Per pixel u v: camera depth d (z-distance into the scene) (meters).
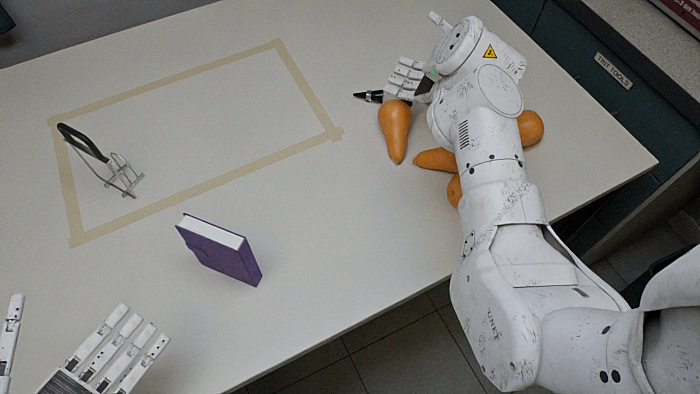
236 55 0.980
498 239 0.456
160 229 0.759
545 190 0.813
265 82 0.939
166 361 0.649
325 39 1.011
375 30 1.030
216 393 0.628
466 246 0.481
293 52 0.987
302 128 0.877
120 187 0.801
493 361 0.393
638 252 1.626
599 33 0.962
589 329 0.325
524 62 0.579
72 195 0.790
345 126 0.881
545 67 0.978
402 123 0.821
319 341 0.668
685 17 0.910
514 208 0.458
